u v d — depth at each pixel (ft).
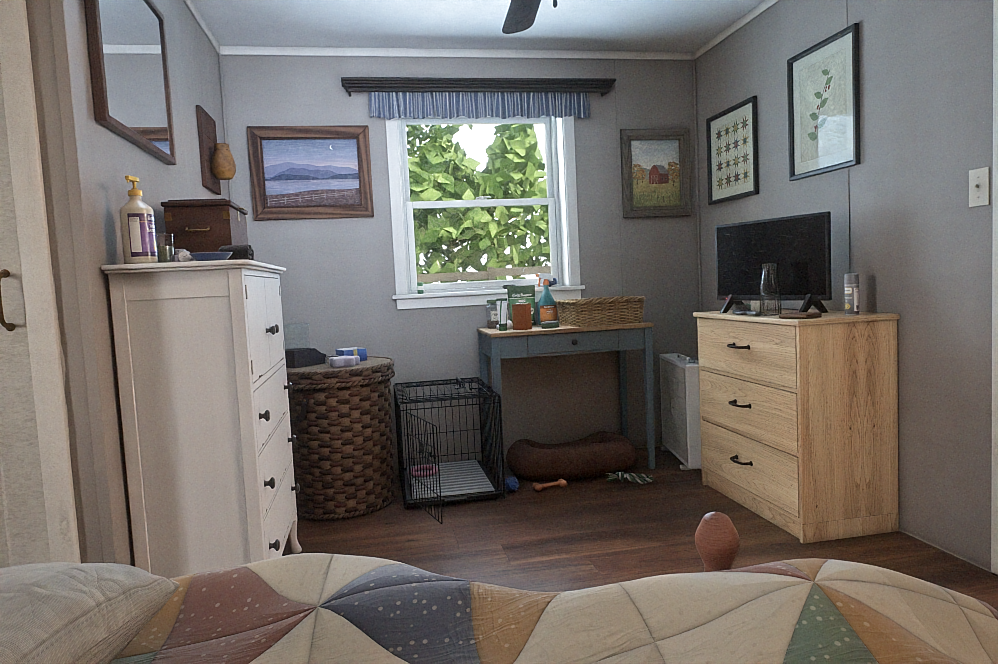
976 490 7.113
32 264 5.173
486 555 8.086
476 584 2.090
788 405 8.056
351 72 11.337
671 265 12.610
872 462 8.068
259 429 6.190
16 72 5.070
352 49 11.284
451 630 1.923
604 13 10.370
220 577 2.259
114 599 1.751
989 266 6.800
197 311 5.786
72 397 5.327
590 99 12.124
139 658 1.936
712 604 1.885
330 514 9.596
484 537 8.659
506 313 10.926
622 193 12.314
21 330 5.381
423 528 9.087
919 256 7.654
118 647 1.759
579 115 11.920
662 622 1.876
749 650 1.729
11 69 5.065
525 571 7.589
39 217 5.157
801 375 7.819
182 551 5.888
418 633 1.908
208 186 9.350
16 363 5.389
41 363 5.229
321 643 1.902
